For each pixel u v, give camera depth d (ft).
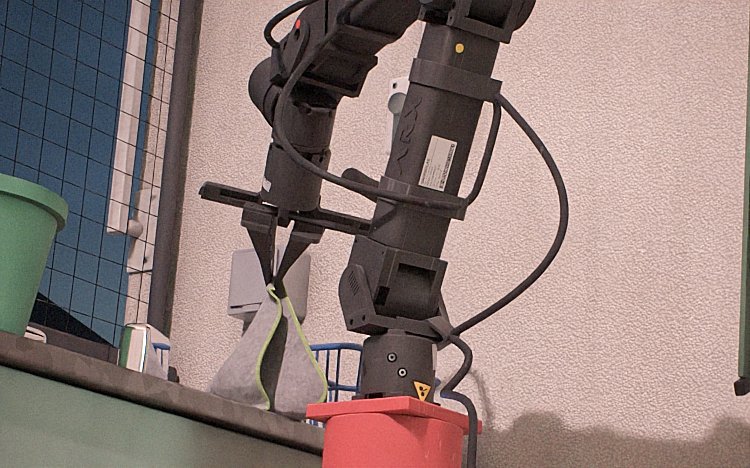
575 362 6.397
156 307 7.488
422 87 4.550
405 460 4.348
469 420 4.367
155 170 7.861
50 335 6.843
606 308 6.373
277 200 5.373
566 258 6.519
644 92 6.486
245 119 7.614
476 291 6.717
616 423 6.244
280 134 4.680
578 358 6.393
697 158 6.297
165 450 5.036
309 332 7.143
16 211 4.877
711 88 6.328
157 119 7.927
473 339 6.675
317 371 5.413
